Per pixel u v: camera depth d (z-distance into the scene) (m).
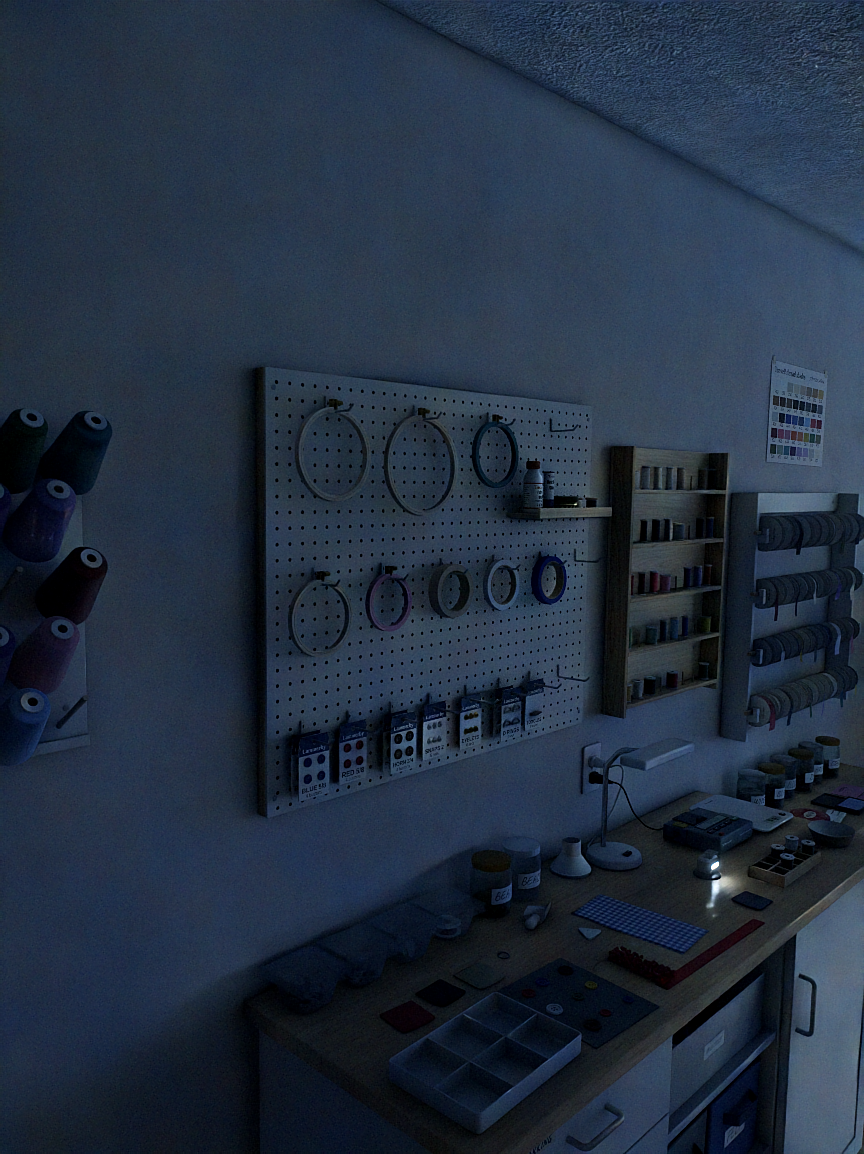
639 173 2.157
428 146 1.668
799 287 2.831
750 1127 1.944
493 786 1.959
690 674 2.524
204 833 1.448
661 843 2.225
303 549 1.505
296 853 1.585
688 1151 1.742
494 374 1.849
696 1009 1.556
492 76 1.772
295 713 1.522
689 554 2.464
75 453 1.144
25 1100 1.274
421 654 1.726
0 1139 1.254
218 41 1.349
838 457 3.167
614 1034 1.444
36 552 1.149
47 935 1.277
